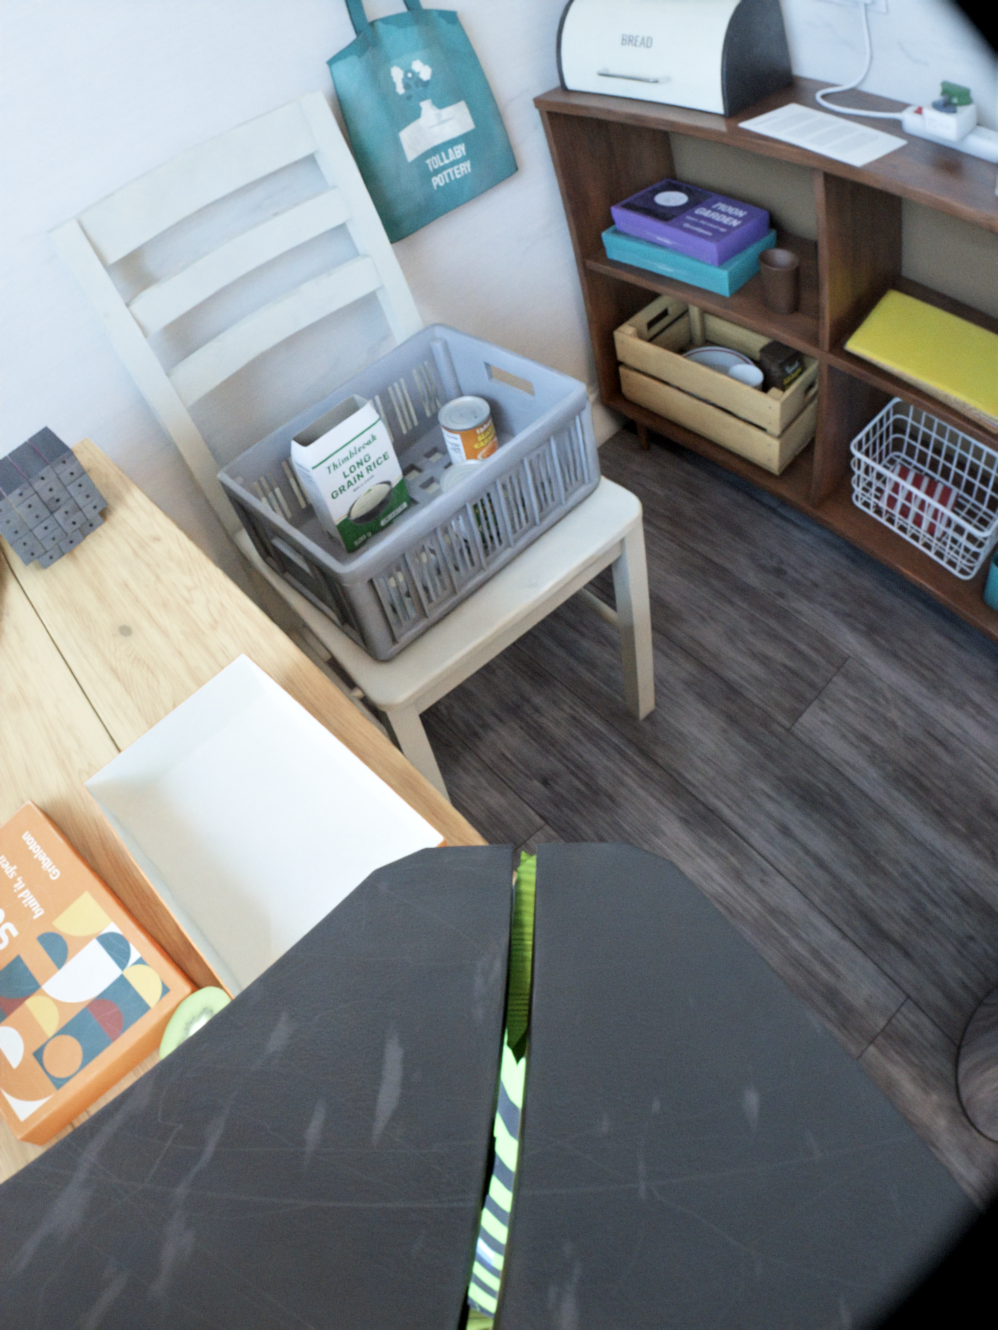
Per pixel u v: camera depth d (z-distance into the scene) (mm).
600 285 1399
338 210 1059
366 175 1109
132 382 1165
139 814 609
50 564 856
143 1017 480
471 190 1183
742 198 1229
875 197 860
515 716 1373
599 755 1260
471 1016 63
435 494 1101
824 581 1245
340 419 1036
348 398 1018
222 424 1268
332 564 879
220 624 705
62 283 1043
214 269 1052
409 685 943
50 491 818
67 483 823
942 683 1022
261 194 1092
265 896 527
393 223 1164
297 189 1110
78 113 924
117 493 891
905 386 874
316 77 1022
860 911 903
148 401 1108
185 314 1145
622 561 1030
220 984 501
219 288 1069
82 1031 488
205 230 1088
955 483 1077
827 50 846
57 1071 475
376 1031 64
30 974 530
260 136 977
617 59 989
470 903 79
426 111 1077
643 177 1307
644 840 1139
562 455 942
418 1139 51
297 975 73
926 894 859
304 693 624
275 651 662
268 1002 70
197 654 693
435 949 73
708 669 1261
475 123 1115
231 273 1066
